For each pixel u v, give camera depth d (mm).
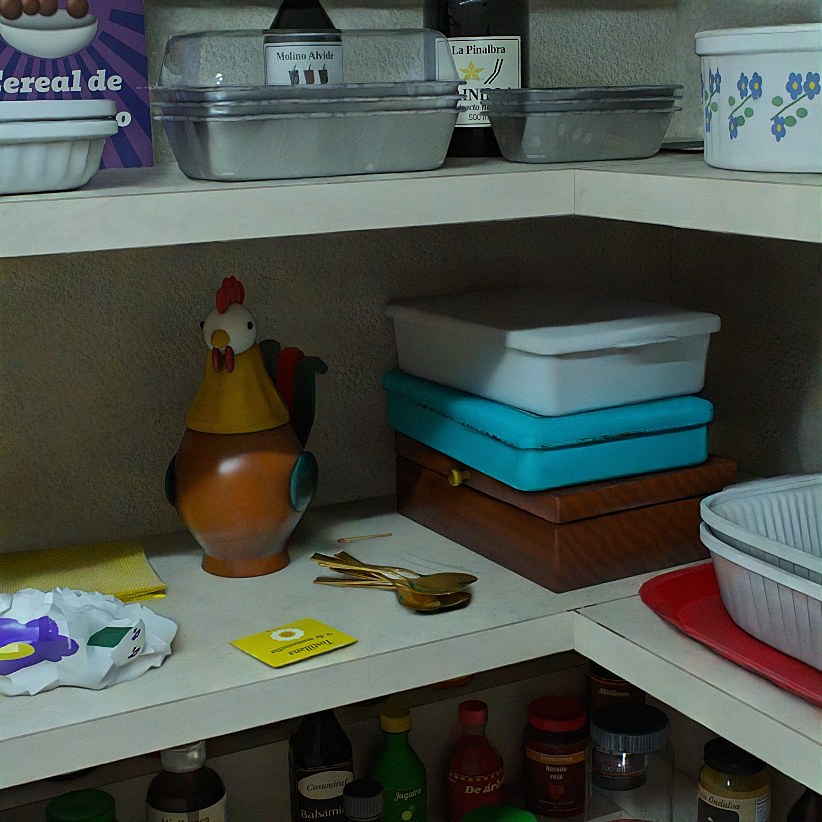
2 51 1112
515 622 1084
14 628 956
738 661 979
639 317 1207
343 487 1406
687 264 1524
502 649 1082
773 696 943
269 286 1328
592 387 1156
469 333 1206
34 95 1130
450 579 1142
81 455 1273
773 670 975
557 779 1370
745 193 870
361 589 1163
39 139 878
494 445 1160
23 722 932
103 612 980
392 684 1041
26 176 887
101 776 1256
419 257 1397
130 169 1159
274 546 1199
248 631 1079
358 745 1359
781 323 1406
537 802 1384
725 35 923
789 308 1394
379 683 1035
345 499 1410
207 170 972
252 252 1313
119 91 1162
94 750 939
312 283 1348
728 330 1479
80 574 1199
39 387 1243
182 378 1305
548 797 1376
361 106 986
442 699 1397
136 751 953
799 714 915
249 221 919
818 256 1349
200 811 1192
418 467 1316
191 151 986
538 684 1449
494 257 1438
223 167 957
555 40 1424
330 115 969
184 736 968
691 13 1466
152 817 1201
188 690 975
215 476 1158
